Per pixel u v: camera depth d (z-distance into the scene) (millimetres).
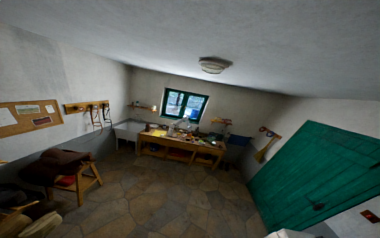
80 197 1410
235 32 377
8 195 806
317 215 1145
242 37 400
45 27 739
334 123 1264
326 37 316
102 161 2272
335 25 268
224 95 2302
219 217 1657
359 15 231
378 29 256
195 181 2222
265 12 270
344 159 1091
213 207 1785
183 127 2781
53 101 1217
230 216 1700
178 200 1789
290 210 1395
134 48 832
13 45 872
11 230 1035
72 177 1522
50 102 1195
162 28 444
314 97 1583
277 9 255
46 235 1156
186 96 2527
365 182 929
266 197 1788
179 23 387
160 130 2600
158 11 343
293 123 1773
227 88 2230
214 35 423
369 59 383
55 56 1123
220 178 2429
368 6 210
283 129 1922
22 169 1171
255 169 2253
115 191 1739
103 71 1686
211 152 2335
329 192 1114
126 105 2516
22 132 1066
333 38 314
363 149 998
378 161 893
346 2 210
